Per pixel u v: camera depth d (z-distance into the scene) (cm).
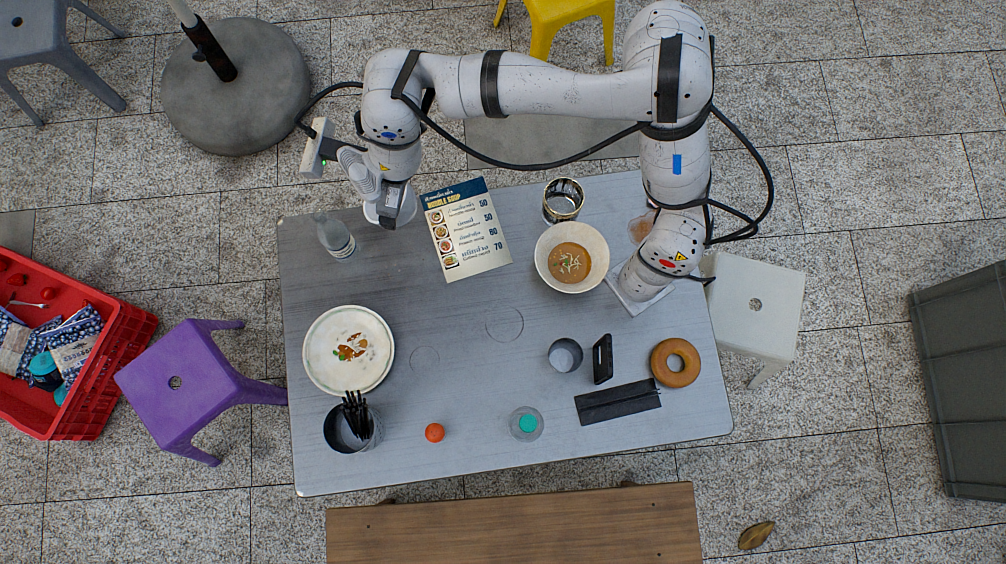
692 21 62.7
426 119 71.6
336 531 141.6
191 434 149.6
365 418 114.8
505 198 137.0
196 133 187.3
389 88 69.9
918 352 179.8
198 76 190.5
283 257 133.9
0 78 177.5
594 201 136.7
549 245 131.0
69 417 161.4
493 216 135.7
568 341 123.0
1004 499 151.0
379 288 132.3
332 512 142.6
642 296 124.6
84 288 166.0
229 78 188.2
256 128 187.4
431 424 117.7
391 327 130.3
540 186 137.6
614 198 136.9
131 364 150.7
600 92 64.1
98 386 168.4
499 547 140.8
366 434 124.8
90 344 171.4
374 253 134.1
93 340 171.8
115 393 177.1
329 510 142.7
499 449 124.5
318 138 90.4
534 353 129.0
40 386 170.4
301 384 127.6
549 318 130.7
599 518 142.2
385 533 141.5
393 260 133.7
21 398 176.9
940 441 173.7
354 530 141.7
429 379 127.8
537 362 128.5
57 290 184.5
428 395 127.0
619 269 131.4
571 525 141.8
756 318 153.1
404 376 127.9
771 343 151.6
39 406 176.4
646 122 71.0
